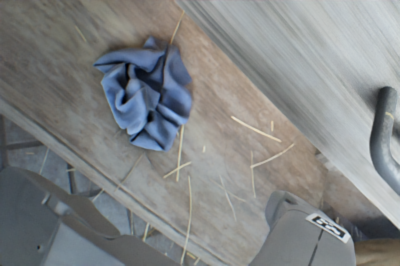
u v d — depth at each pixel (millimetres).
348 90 181
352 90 180
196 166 617
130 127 518
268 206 220
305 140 860
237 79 742
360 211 1149
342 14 149
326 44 163
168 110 581
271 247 101
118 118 509
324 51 166
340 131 206
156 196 543
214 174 643
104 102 506
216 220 622
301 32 162
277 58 178
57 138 452
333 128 206
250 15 162
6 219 86
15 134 534
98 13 525
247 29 169
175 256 729
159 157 564
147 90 542
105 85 499
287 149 807
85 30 502
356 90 179
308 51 169
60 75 458
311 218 129
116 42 543
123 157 513
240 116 725
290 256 98
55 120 440
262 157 745
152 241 697
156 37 608
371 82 173
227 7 162
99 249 78
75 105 468
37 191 87
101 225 90
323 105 194
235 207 661
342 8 147
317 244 109
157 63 593
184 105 621
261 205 711
